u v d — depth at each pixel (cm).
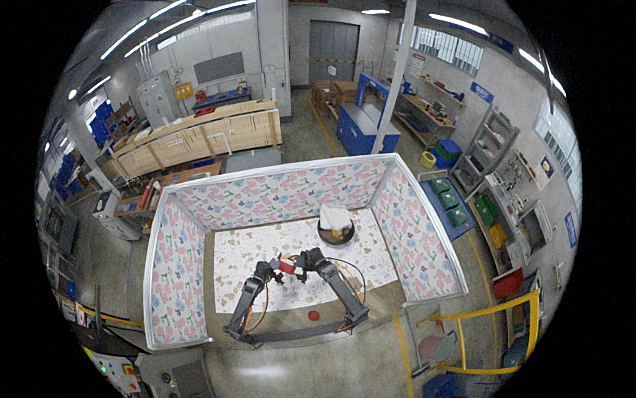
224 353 111.8
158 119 269.2
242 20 192.6
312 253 70.6
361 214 136.6
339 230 114.5
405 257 97.2
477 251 174.9
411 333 124.8
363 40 375.6
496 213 174.4
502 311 94.0
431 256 72.5
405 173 87.7
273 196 105.7
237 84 306.0
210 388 70.9
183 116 320.8
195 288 86.4
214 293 95.0
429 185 146.4
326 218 122.6
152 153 139.2
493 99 141.5
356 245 120.5
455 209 120.5
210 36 198.9
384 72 451.4
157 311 44.6
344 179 106.2
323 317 90.0
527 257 76.5
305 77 467.8
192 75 252.6
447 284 58.2
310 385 95.6
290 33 340.9
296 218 134.0
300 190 106.3
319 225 122.2
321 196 116.2
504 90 107.1
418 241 84.0
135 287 132.8
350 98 266.8
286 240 122.7
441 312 132.9
